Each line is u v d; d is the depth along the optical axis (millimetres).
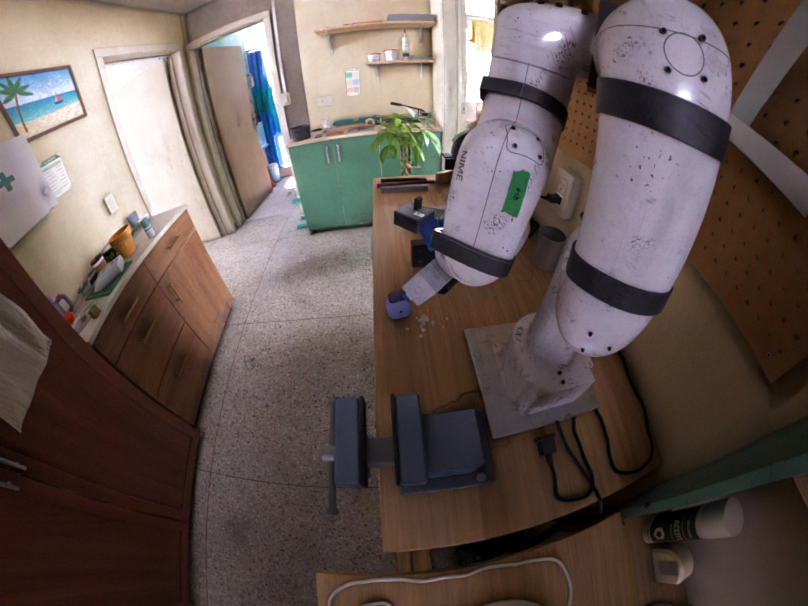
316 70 1592
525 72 144
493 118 190
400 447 255
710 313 211
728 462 114
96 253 851
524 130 171
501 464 336
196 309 1309
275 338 1603
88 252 787
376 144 1471
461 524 282
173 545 593
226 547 758
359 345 1549
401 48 1512
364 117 1943
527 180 181
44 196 381
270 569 721
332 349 1537
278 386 1381
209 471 1022
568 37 105
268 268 2074
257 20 1122
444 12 1010
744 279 136
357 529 895
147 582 340
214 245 2427
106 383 583
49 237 499
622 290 129
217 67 1540
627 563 172
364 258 2072
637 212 100
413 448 253
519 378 356
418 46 1500
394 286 588
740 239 135
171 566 506
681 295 273
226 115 1947
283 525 886
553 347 321
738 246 140
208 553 709
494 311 529
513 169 177
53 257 539
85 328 576
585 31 94
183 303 1192
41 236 448
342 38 1403
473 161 191
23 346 218
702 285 225
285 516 917
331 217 2215
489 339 474
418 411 281
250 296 1868
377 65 1616
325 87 1719
